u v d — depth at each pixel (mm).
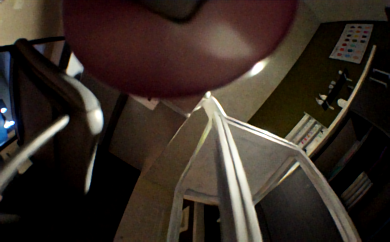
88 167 265
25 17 842
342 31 1161
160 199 3302
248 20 121
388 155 253
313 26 1819
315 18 1731
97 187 466
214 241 4205
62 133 225
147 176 3551
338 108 1055
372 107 413
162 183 3636
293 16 114
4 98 2141
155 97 166
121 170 615
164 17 116
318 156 768
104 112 556
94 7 113
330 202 267
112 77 152
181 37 133
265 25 122
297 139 1394
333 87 1107
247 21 122
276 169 602
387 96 295
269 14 115
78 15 115
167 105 500
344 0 781
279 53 2161
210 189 666
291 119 1718
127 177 607
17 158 69
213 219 4489
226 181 229
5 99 2181
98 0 110
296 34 1960
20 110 200
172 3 99
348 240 121
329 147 756
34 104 193
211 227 4756
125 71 149
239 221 155
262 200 938
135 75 151
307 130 1326
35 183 266
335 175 531
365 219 295
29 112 201
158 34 132
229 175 236
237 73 148
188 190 667
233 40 132
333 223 364
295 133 1488
